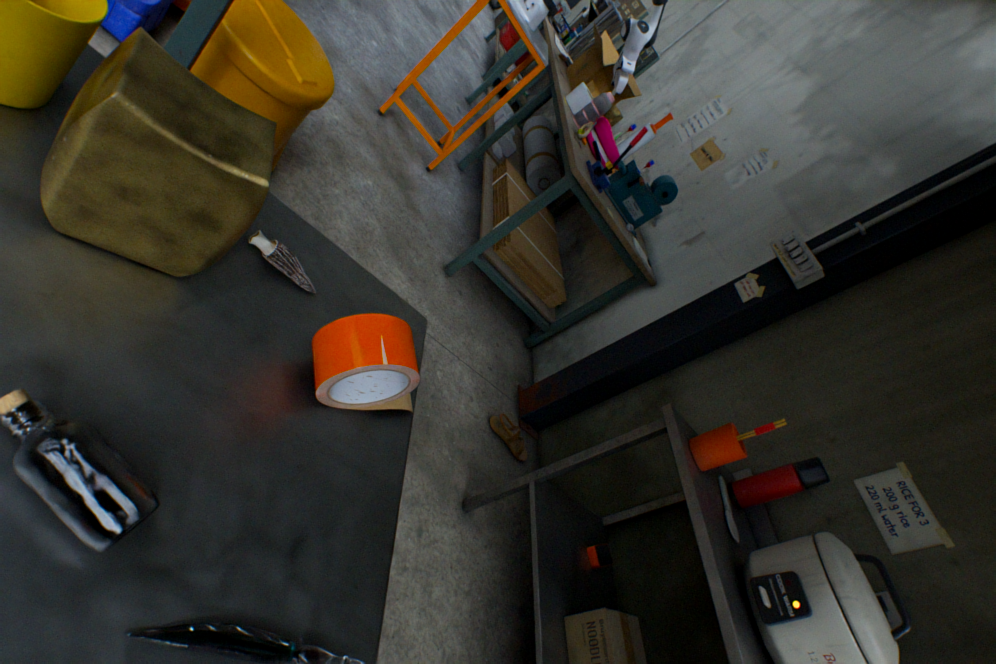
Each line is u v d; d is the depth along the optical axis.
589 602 1.455
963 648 1.062
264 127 0.365
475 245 2.131
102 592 0.283
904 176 1.725
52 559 0.272
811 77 2.296
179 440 0.351
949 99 1.764
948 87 1.792
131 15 1.249
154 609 0.299
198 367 0.385
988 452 1.201
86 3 0.349
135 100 0.284
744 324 1.769
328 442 0.455
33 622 0.256
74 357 0.320
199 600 0.320
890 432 1.357
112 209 0.334
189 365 0.380
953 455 1.242
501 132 2.721
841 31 2.323
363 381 0.500
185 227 0.359
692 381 1.867
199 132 0.319
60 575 0.272
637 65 2.955
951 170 1.476
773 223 2.001
